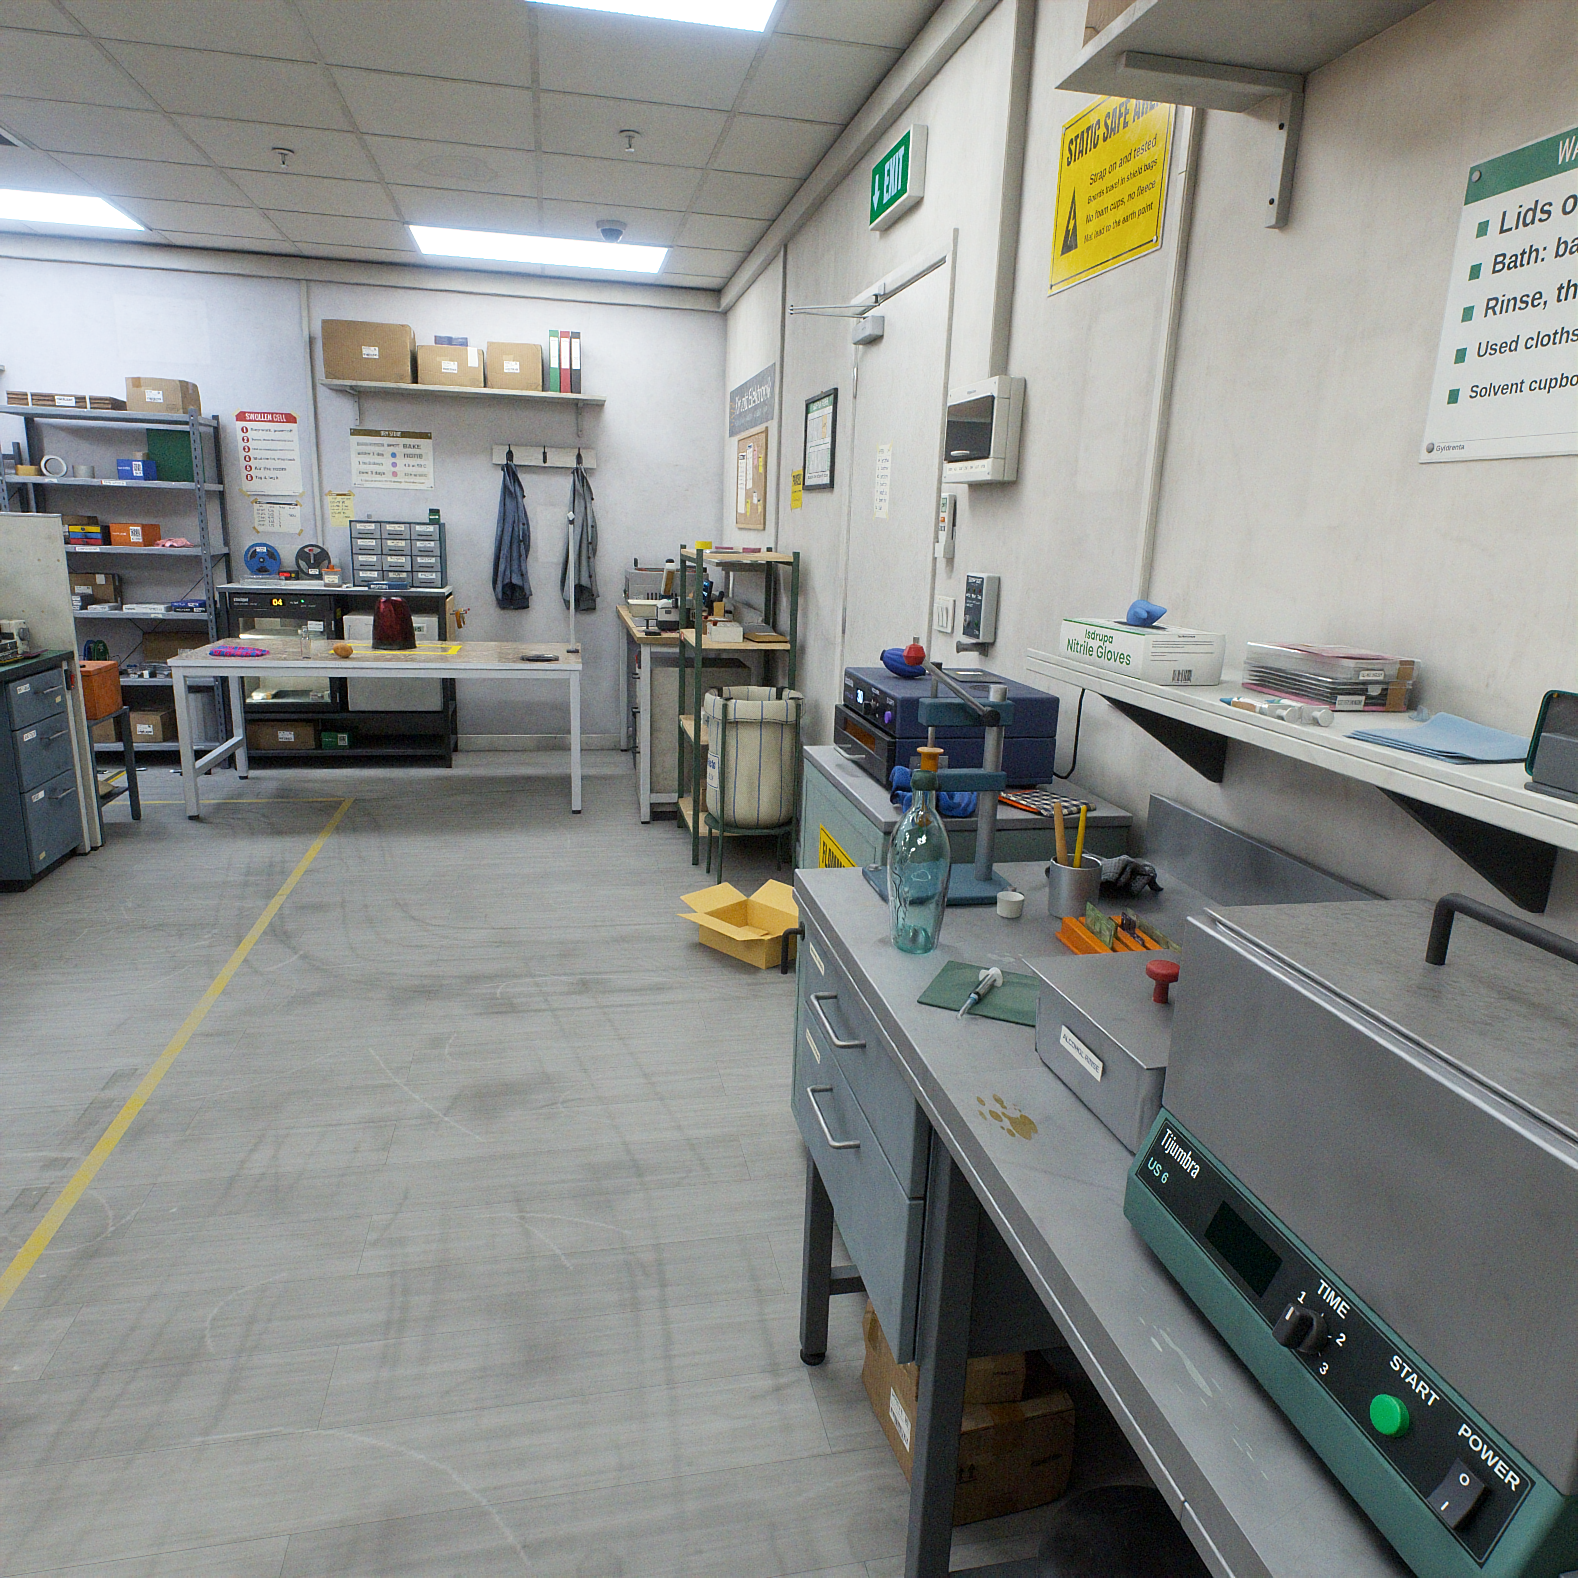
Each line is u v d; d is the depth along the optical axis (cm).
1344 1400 59.9
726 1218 221.5
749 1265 207.8
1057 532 215.4
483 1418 170.6
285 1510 153.8
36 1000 305.3
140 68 322.6
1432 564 123.6
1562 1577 49.9
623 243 505.8
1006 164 227.4
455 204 454.7
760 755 395.9
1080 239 203.3
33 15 289.4
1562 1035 59.0
